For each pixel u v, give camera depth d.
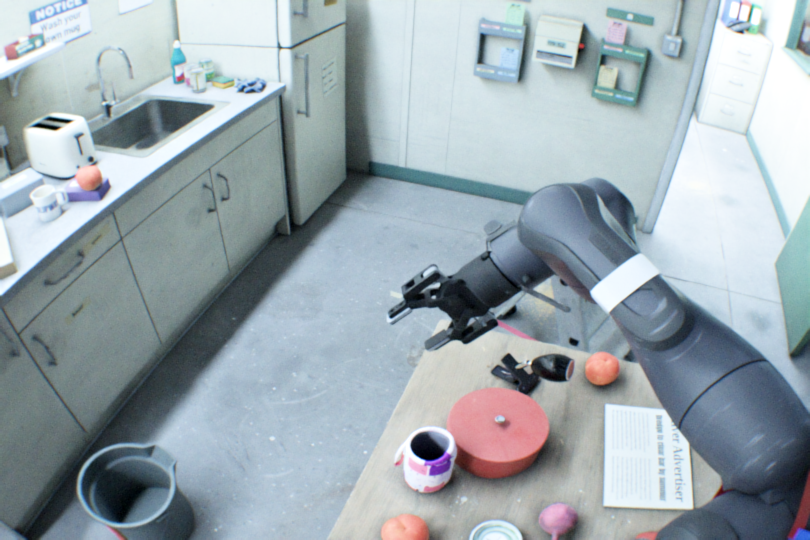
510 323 2.486
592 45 2.523
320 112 2.740
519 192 3.213
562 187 0.600
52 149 1.575
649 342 0.471
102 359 1.733
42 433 1.470
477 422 1.111
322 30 2.465
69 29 1.744
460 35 2.705
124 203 1.619
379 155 3.354
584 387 1.299
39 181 1.521
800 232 2.608
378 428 2.013
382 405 2.100
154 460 1.572
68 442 1.601
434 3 2.623
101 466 1.512
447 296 0.768
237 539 1.595
